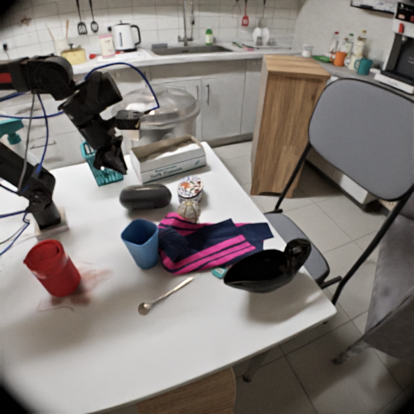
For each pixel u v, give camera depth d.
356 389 0.917
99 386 0.356
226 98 2.126
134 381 0.366
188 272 0.520
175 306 0.468
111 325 0.435
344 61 1.625
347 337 1.093
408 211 1.059
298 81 1.318
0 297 0.458
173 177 0.791
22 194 0.505
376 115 0.684
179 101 1.370
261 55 1.951
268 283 0.440
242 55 1.896
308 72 1.285
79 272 0.518
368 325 0.811
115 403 0.339
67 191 0.729
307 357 1.031
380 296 0.828
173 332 0.430
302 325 0.442
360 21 1.792
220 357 0.400
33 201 0.523
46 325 0.425
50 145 1.806
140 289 0.494
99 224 0.628
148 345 0.411
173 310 0.462
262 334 0.430
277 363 1.016
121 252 0.563
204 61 1.859
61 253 0.429
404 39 1.185
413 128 0.585
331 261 1.431
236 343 0.418
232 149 2.429
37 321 0.429
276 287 0.454
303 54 1.912
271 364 1.013
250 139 2.587
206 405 0.561
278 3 2.273
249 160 2.277
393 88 1.317
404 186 0.615
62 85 0.404
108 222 0.634
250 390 0.935
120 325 0.436
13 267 0.517
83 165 0.839
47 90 0.400
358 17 1.794
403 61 1.318
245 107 2.252
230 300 0.480
